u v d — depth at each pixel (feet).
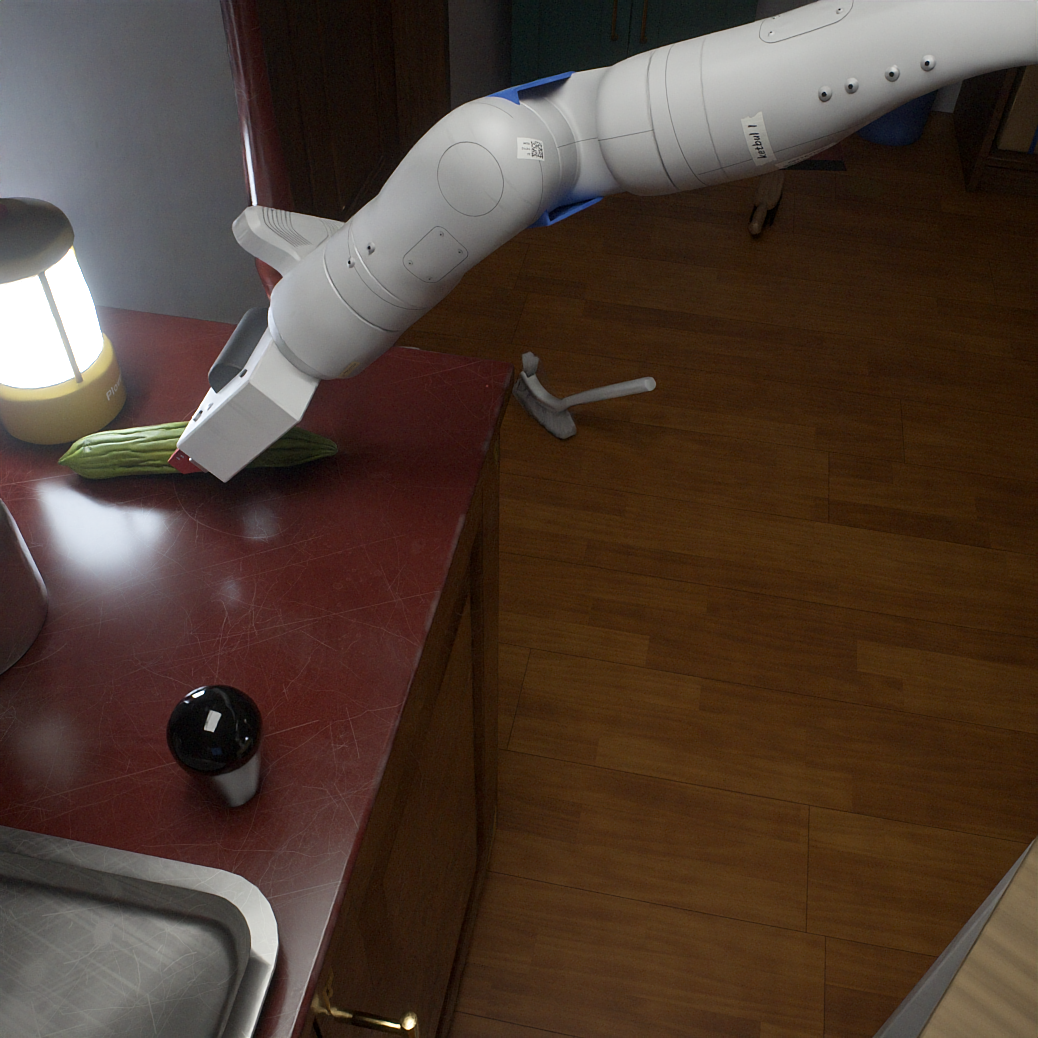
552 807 5.066
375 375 2.815
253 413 2.125
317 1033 2.006
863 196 8.919
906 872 4.868
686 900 4.765
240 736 1.801
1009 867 4.889
